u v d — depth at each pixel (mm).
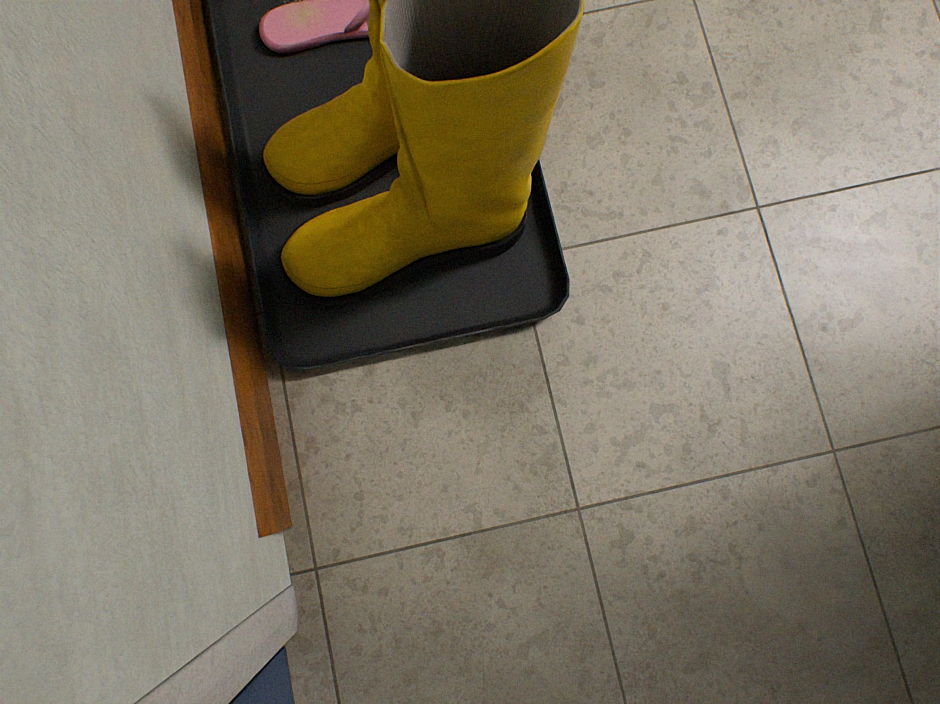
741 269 714
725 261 716
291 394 692
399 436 684
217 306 620
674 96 749
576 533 668
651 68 754
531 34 432
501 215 599
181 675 403
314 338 699
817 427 685
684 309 707
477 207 561
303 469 678
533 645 650
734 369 696
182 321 528
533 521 670
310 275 659
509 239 678
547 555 664
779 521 669
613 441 683
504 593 658
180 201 583
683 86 751
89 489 353
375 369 696
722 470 678
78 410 358
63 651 305
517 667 646
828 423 686
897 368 696
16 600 282
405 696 642
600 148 738
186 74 672
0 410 298
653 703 641
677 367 696
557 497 674
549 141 739
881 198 728
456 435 684
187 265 566
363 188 727
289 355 691
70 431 347
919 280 712
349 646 649
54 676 295
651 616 654
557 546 665
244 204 701
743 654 648
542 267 712
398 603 656
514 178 520
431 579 660
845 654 648
